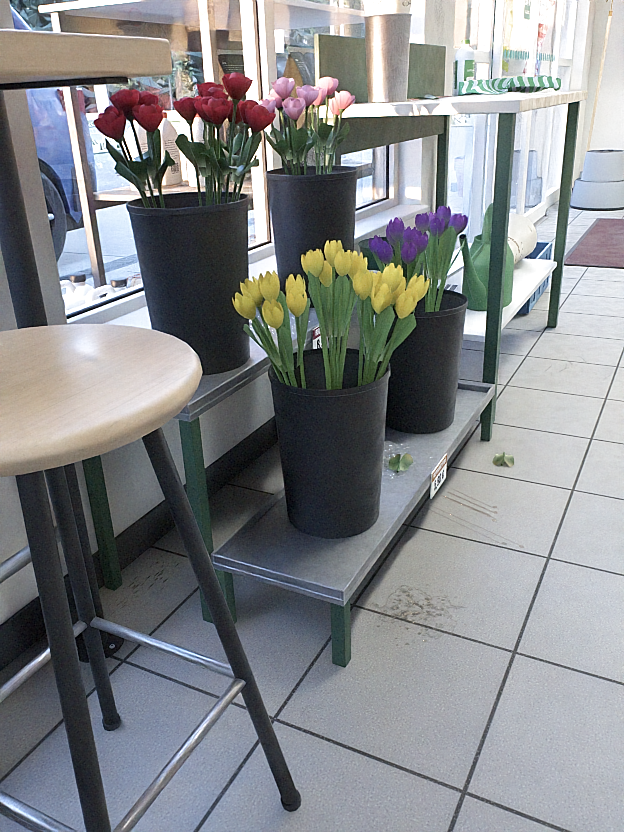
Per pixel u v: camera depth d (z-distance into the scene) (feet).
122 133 3.698
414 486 4.887
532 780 3.319
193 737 2.613
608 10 18.333
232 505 5.650
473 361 8.368
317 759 3.471
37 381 2.143
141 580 4.818
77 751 2.124
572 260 12.763
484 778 3.339
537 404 7.180
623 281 11.378
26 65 2.276
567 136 8.489
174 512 2.501
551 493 5.621
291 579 3.942
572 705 3.708
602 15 18.430
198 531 2.569
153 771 3.446
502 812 3.179
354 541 4.321
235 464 6.025
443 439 5.518
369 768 3.413
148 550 5.134
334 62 6.414
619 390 7.418
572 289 11.067
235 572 4.126
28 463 1.758
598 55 18.794
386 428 5.738
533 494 5.618
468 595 4.539
